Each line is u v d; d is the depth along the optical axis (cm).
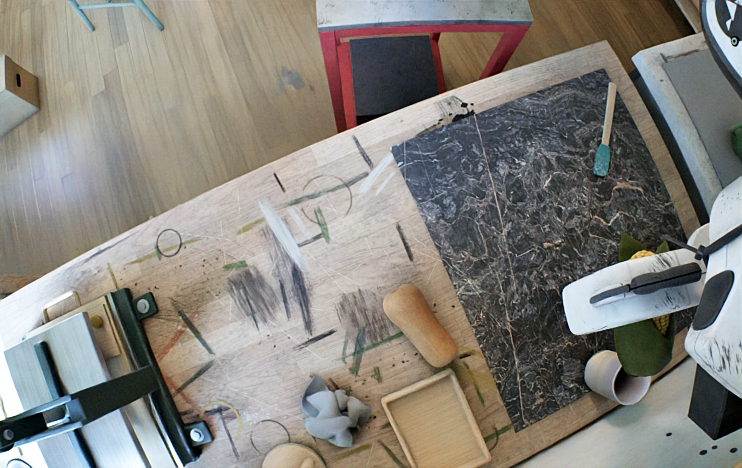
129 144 150.8
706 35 13.2
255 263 59.0
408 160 60.4
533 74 62.6
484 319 57.6
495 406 56.3
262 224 59.7
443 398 56.1
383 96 118.5
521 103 61.6
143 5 140.7
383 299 58.3
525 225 59.2
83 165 150.0
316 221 59.7
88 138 151.5
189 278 58.8
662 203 59.6
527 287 58.1
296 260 59.0
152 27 157.6
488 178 60.1
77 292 58.5
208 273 58.8
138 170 149.5
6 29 160.8
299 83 153.1
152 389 52.4
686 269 17.8
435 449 55.1
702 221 62.7
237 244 59.4
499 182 60.0
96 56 156.4
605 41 63.6
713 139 58.8
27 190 149.0
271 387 56.8
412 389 55.0
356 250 59.2
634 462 41.9
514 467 56.0
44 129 152.4
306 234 59.5
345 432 52.6
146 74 154.6
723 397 16.7
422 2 61.5
